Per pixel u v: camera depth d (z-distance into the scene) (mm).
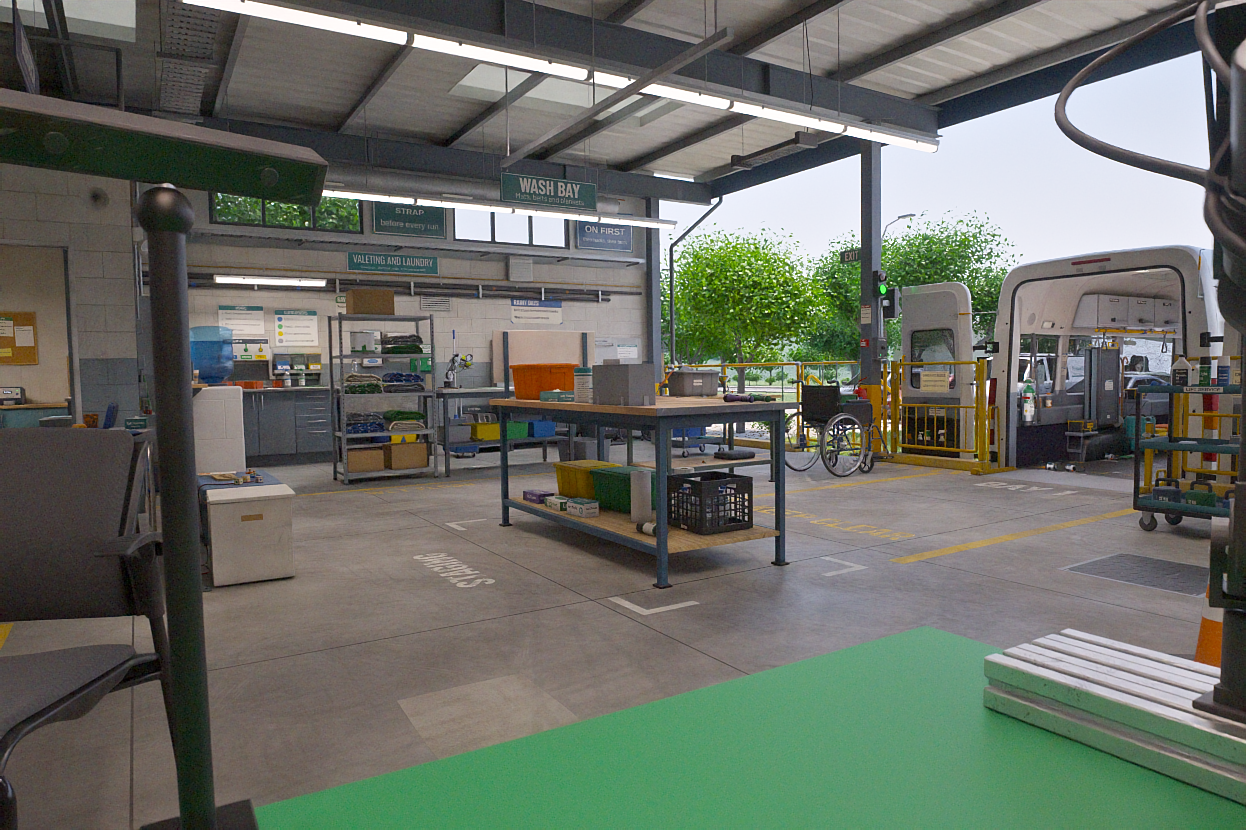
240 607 3518
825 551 4437
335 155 9654
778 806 475
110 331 5873
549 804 482
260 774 2024
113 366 5893
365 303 7578
